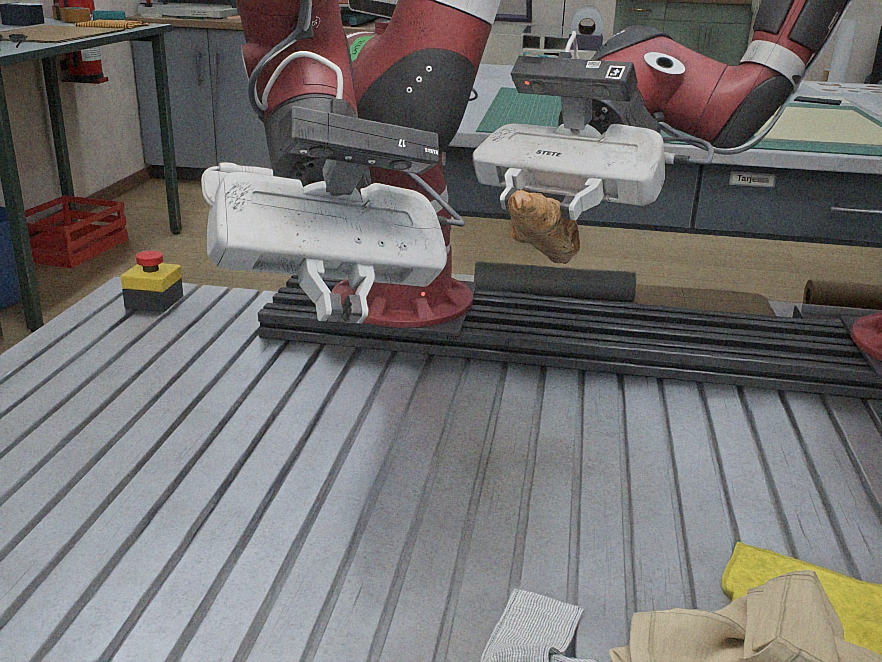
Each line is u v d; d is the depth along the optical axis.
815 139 1.784
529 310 1.296
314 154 0.666
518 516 0.899
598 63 0.858
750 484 0.965
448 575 0.812
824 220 1.779
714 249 4.009
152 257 1.343
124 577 0.796
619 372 1.202
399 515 0.893
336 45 0.764
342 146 0.658
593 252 3.918
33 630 0.732
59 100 3.827
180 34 4.444
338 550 0.840
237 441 1.014
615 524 0.891
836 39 4.376
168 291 1.355
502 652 0.696
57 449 0.996
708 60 0.979
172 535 0.853
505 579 0.809
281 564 0.819
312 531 0.865
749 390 1.170
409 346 1.240
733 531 0.906
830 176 1.743
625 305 1.325
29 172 3.773
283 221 0.690
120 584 0.787
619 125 0.896
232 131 4.605
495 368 1.207
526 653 0.688
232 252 0.664
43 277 3.435
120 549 0.834
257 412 1.077
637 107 0.944
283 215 0.693
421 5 0.913
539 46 4.220
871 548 0.868
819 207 1.770
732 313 1.309
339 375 1.177
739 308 2.730
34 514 0.877
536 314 1.284
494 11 0.942
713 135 0.988
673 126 1.011
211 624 0.745
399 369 1.196
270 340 1.268
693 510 0.917
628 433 1.057
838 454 1.028
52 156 3.928
